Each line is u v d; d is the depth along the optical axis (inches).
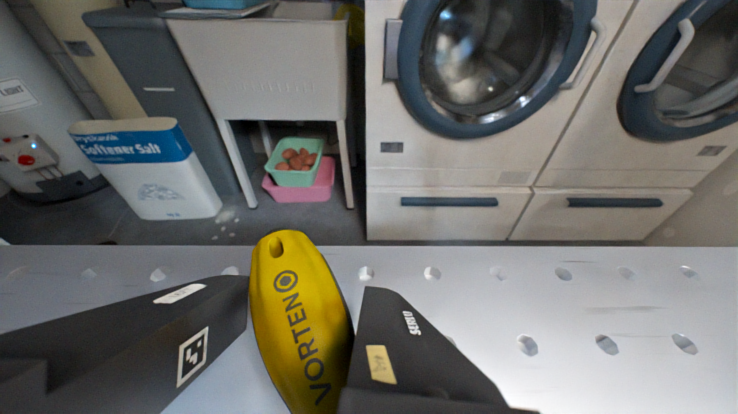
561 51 27.72
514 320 6.71
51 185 51.74
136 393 2.53
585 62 26.48
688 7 25.48
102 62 43.04
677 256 8.35
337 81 37.85
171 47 38.97
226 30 33.03
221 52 34.82
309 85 38.13
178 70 41.01
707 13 25.17
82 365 2.13
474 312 6.84
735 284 7.64
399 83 29.79
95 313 2.97
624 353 6.20
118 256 7.85
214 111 40.83
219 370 5.75
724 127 33.90
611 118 34.43
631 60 29.63
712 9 24.96
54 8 37.74
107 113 64.38
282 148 58.50
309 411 3.29
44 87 46.96
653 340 6.43
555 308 6.98
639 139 36.68
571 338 6.42
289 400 3.44
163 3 44.16
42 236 49.74
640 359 6.11
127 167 44.55
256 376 5.68
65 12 38.26
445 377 2.36
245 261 7.83
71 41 40.51
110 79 44.72
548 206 44.34
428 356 2.66
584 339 6.41
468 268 7.83
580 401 5.49
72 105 51.59
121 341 2.49
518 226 47.76
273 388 5.53
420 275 7.62
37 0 37.15
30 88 45.22
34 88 45.68
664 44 27.15
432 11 24.92
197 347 3.35
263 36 33.57
